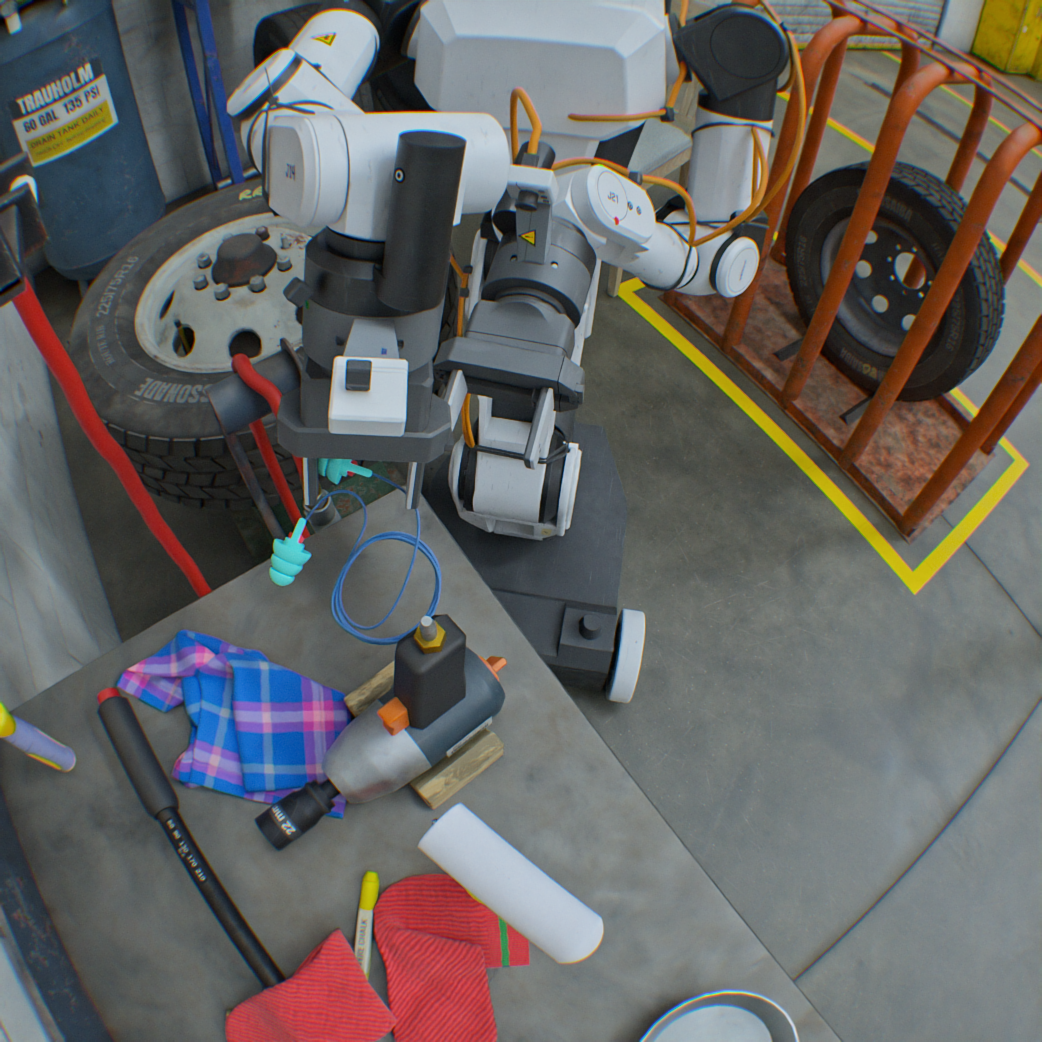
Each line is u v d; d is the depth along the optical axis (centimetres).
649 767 150.1
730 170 71.0
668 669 162.2
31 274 241.4
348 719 64.9
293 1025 46.4
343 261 37.5
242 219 127.4
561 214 59.2
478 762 60.2
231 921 51.7
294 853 58.2
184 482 106.2
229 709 63.9
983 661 161.0
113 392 101.2
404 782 58.2
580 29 58.1
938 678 159.2
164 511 182.6
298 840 58.9
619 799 61.7
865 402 203.5
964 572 175.4
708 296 228.6
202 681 64.2
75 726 63.0
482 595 72.3
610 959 53.7
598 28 57.8
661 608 170.3
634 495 186.9
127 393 100.8
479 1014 50.2
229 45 222.8
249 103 48.3
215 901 52.6
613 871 58.1
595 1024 50.3
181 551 64.2
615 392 205.2
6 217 26.6
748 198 73.7
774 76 60.2
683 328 220.4
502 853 35.2
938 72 109.0
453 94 66.0
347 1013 47.9
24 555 117.5
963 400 210.4
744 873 136.7
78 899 53.3
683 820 143.6
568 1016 50.8
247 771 60.6
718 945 54.0
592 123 66.7
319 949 53.1
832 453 194.0
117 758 61.7
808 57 126.2
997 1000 110.7
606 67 60.4
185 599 169.2
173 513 182.3
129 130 181.2
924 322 141.5
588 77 61.8
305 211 33.9
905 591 172.5
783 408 203.0
